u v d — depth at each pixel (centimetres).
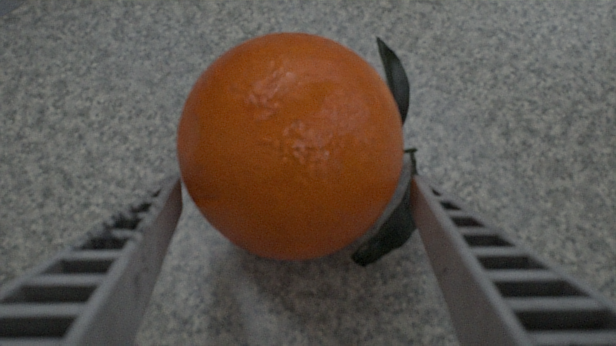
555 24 20.8
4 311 9.1
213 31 21.0
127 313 10.6
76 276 10.2
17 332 9.1
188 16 21.3
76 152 19.2
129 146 19.3
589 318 9.3
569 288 10.1
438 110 19.5
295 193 12.4
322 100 12.4
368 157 12.9
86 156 19.1
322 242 13.6
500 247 11.4
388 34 20.8
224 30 21.0
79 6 21.6
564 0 21.2
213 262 17.6
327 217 12.9
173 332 16.8
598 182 18.4
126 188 18.7
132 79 20.3
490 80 20.0
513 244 11.5
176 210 14.9
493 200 18.2
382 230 15.6
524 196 18.3
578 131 19.1
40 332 9.1
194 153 13.2
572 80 19.9
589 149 18.9
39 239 18.0
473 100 19.7
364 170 12.9
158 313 17.1
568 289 10.1
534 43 20.5
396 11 21.2
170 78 20.3
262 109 12.3
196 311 17.1
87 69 20.5
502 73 20.1
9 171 19.0
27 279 10.0
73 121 19.7
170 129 19.5
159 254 13.1
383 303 17.0
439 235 12.7
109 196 18.6
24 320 9.0
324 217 12.9
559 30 20.7
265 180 12.4
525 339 8.4
